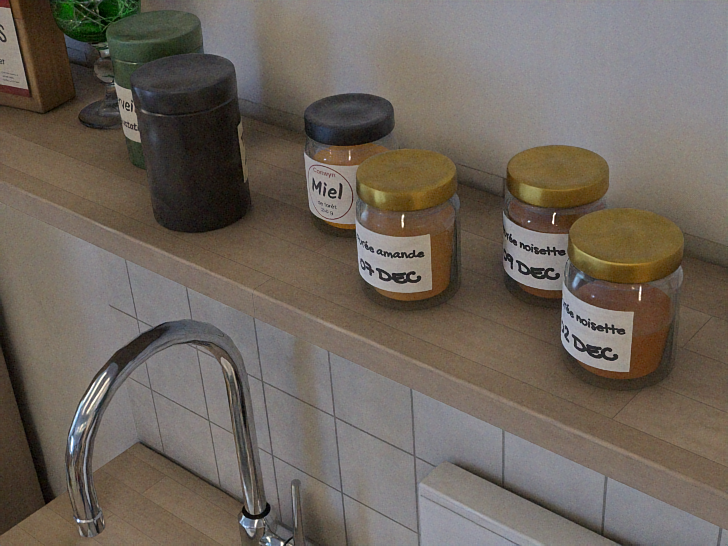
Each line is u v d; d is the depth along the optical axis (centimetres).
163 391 134.7
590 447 62.2
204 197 82.2
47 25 101.9
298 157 93.3
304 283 76.9
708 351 67.8
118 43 87.5
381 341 70.7
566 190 68.1
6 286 150.5
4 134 101.0
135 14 92.4
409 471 110.0
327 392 113.0
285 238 82.2
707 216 75.9
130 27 90.0
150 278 125.3
